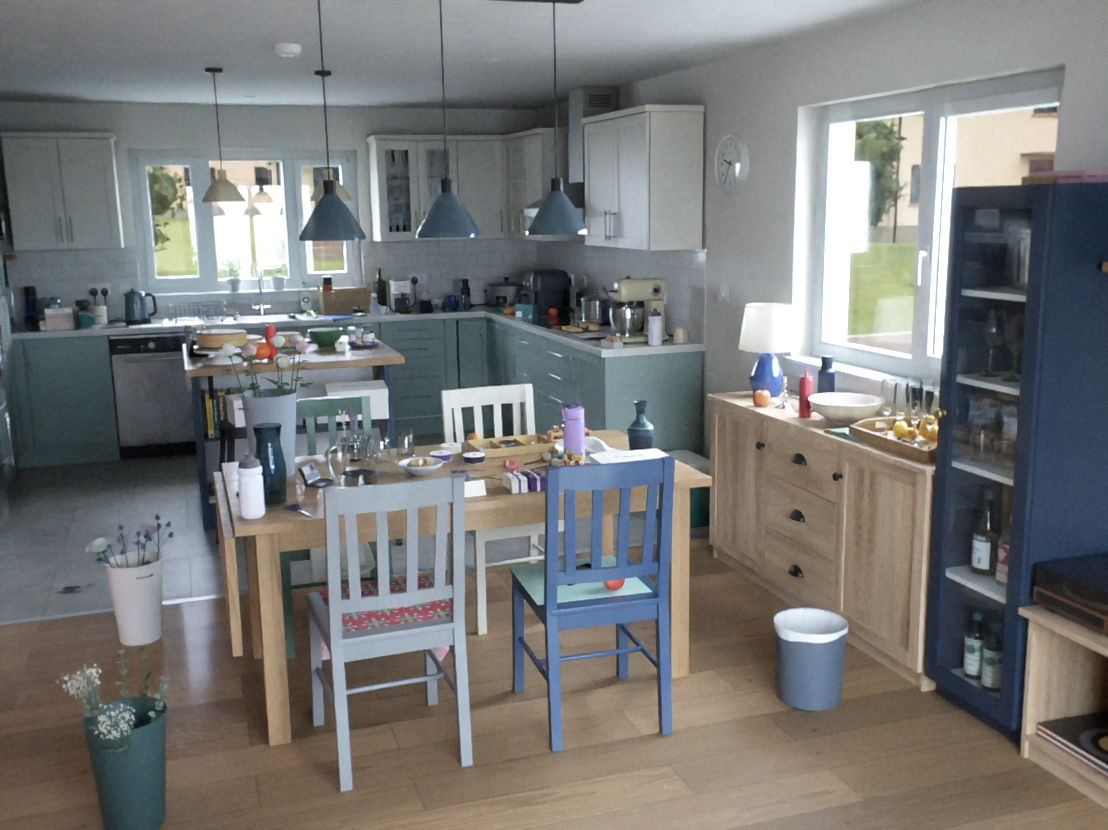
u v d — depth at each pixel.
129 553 4.480
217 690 3.959
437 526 3.223
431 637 3.326
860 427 4.184
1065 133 3.579
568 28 4.593
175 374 7.530
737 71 5.553
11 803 3.246
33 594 4.985
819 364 5.012
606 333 6.507
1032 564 3.326
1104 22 3.406
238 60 5.455
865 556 4.085
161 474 7.165
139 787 3.017
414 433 8.210
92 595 4.955
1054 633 3.347
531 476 3.695
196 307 8.076
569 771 3.351
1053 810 3.113
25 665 4.215
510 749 3.491
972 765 3.357
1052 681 3.379
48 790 3.312
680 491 3.850
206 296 8.080
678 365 6.089
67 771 3.419
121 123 7.709
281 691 3.519
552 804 3.172
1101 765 3.156
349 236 3.623
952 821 3.062
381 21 4.343
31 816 3.174
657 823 3.068
